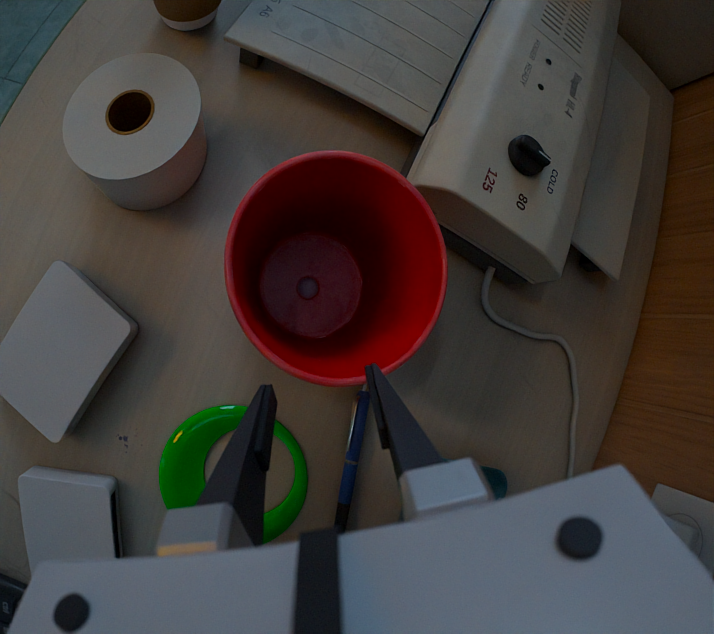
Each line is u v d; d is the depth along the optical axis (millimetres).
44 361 192
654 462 322
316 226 249
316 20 208
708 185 332
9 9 561
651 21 315
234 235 159
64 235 205
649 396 351
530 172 216
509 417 334
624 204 317
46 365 193
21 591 202
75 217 206
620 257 319
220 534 62
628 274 372
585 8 229
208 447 252
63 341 196
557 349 345
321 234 257
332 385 181
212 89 224
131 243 222
